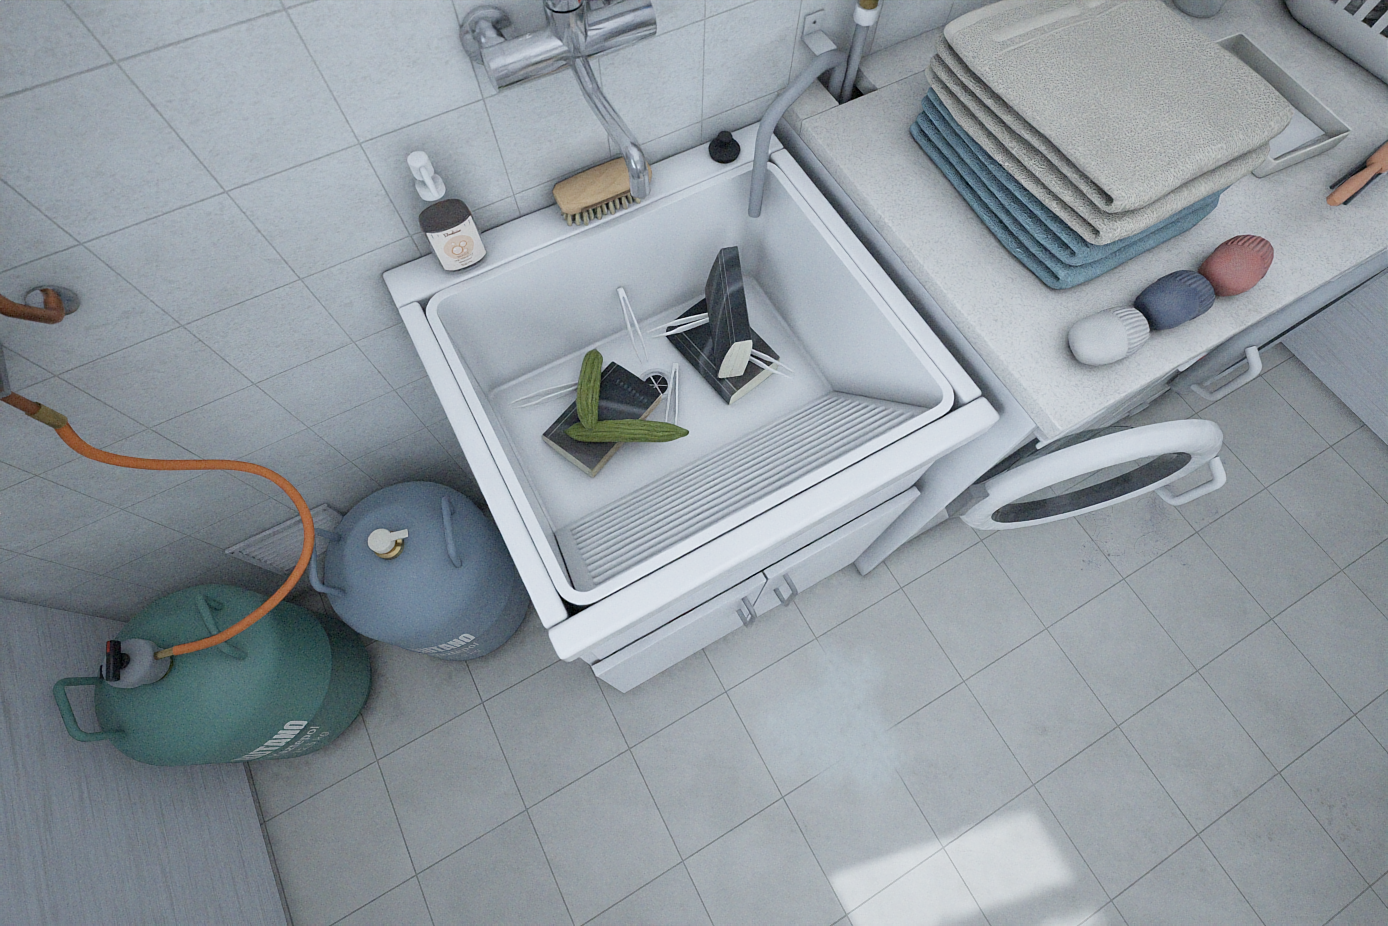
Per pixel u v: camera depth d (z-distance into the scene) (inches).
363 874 54.29
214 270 31.02
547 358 44.82
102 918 38.74
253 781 56.77
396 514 45.63
